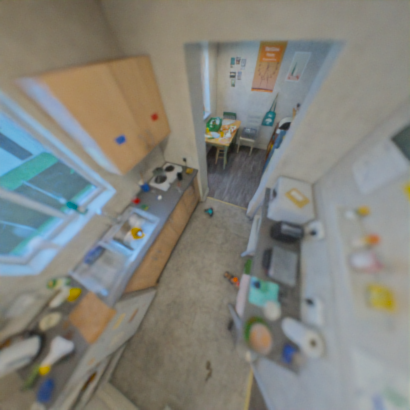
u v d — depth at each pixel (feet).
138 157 3.368
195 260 6.134
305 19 1.623
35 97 1.747
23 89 1.688
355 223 2.028
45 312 2.791
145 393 3.771
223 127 8.824
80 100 1.886
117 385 3.875
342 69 1.859
